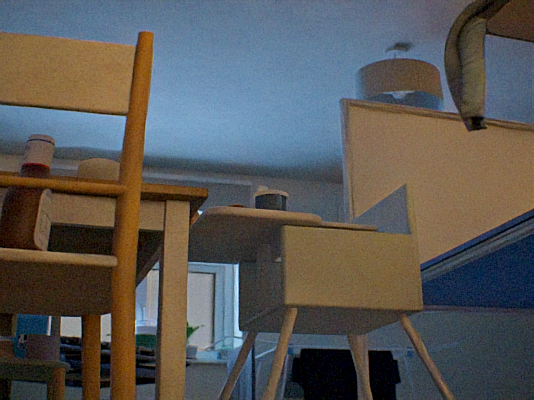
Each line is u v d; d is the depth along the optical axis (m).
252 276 2.089
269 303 1.883
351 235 1.835
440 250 3.250
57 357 2.423
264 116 4.594
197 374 4.847
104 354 3.544
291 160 5.233
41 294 1.228
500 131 3.595
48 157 1.203
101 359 3.823
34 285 1.170
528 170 3.552
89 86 1.142
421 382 5.218
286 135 4.852
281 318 1.870
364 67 3.713
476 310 3.148
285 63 4.000
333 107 4.486
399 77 3.598
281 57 3.941
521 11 1.105
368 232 1.851
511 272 2.621
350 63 4.001
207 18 3.588
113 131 4.769
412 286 1.825
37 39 1.140
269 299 1.887
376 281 1.806
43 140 1.206
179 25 3.642
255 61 3.979
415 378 5.219
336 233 1.827
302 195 5.536
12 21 3.566
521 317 5.623
